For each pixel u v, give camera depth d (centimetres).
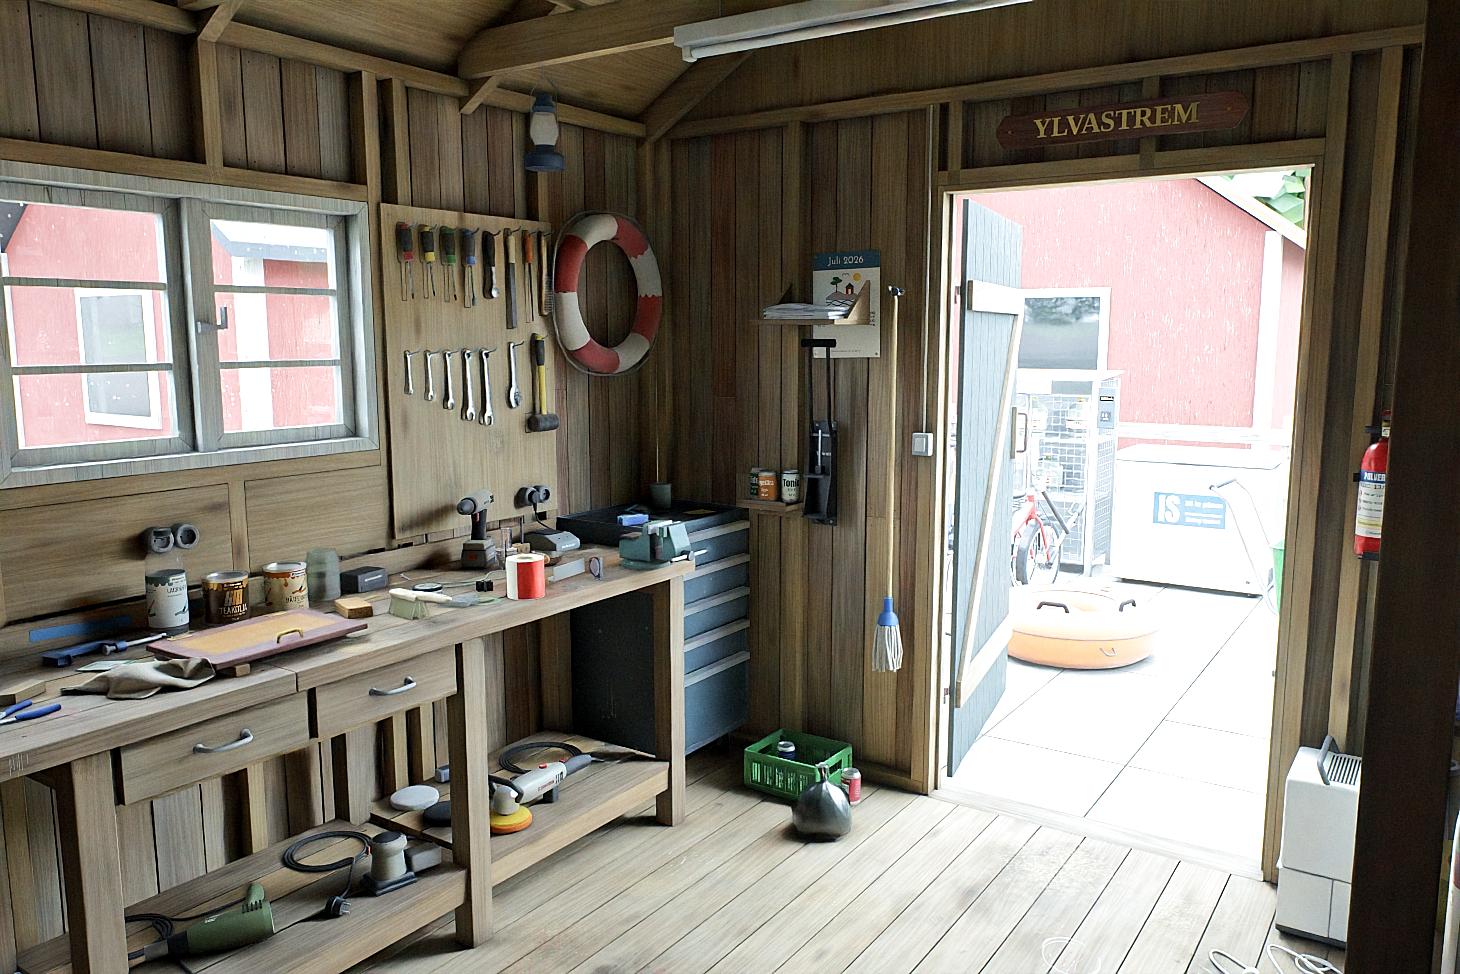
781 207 387.4
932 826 354.0
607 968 274.9
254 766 291.5
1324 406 295.5
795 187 377.8
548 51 308.8
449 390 333.3
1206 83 307.4
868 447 379.6
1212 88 305.9
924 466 363.2
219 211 277.0
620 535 364.7
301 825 310.8
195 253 269.2
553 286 363.4
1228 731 438.2
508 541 327.5
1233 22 301.8
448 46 322.9
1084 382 750.2
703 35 270.0
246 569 285.1
